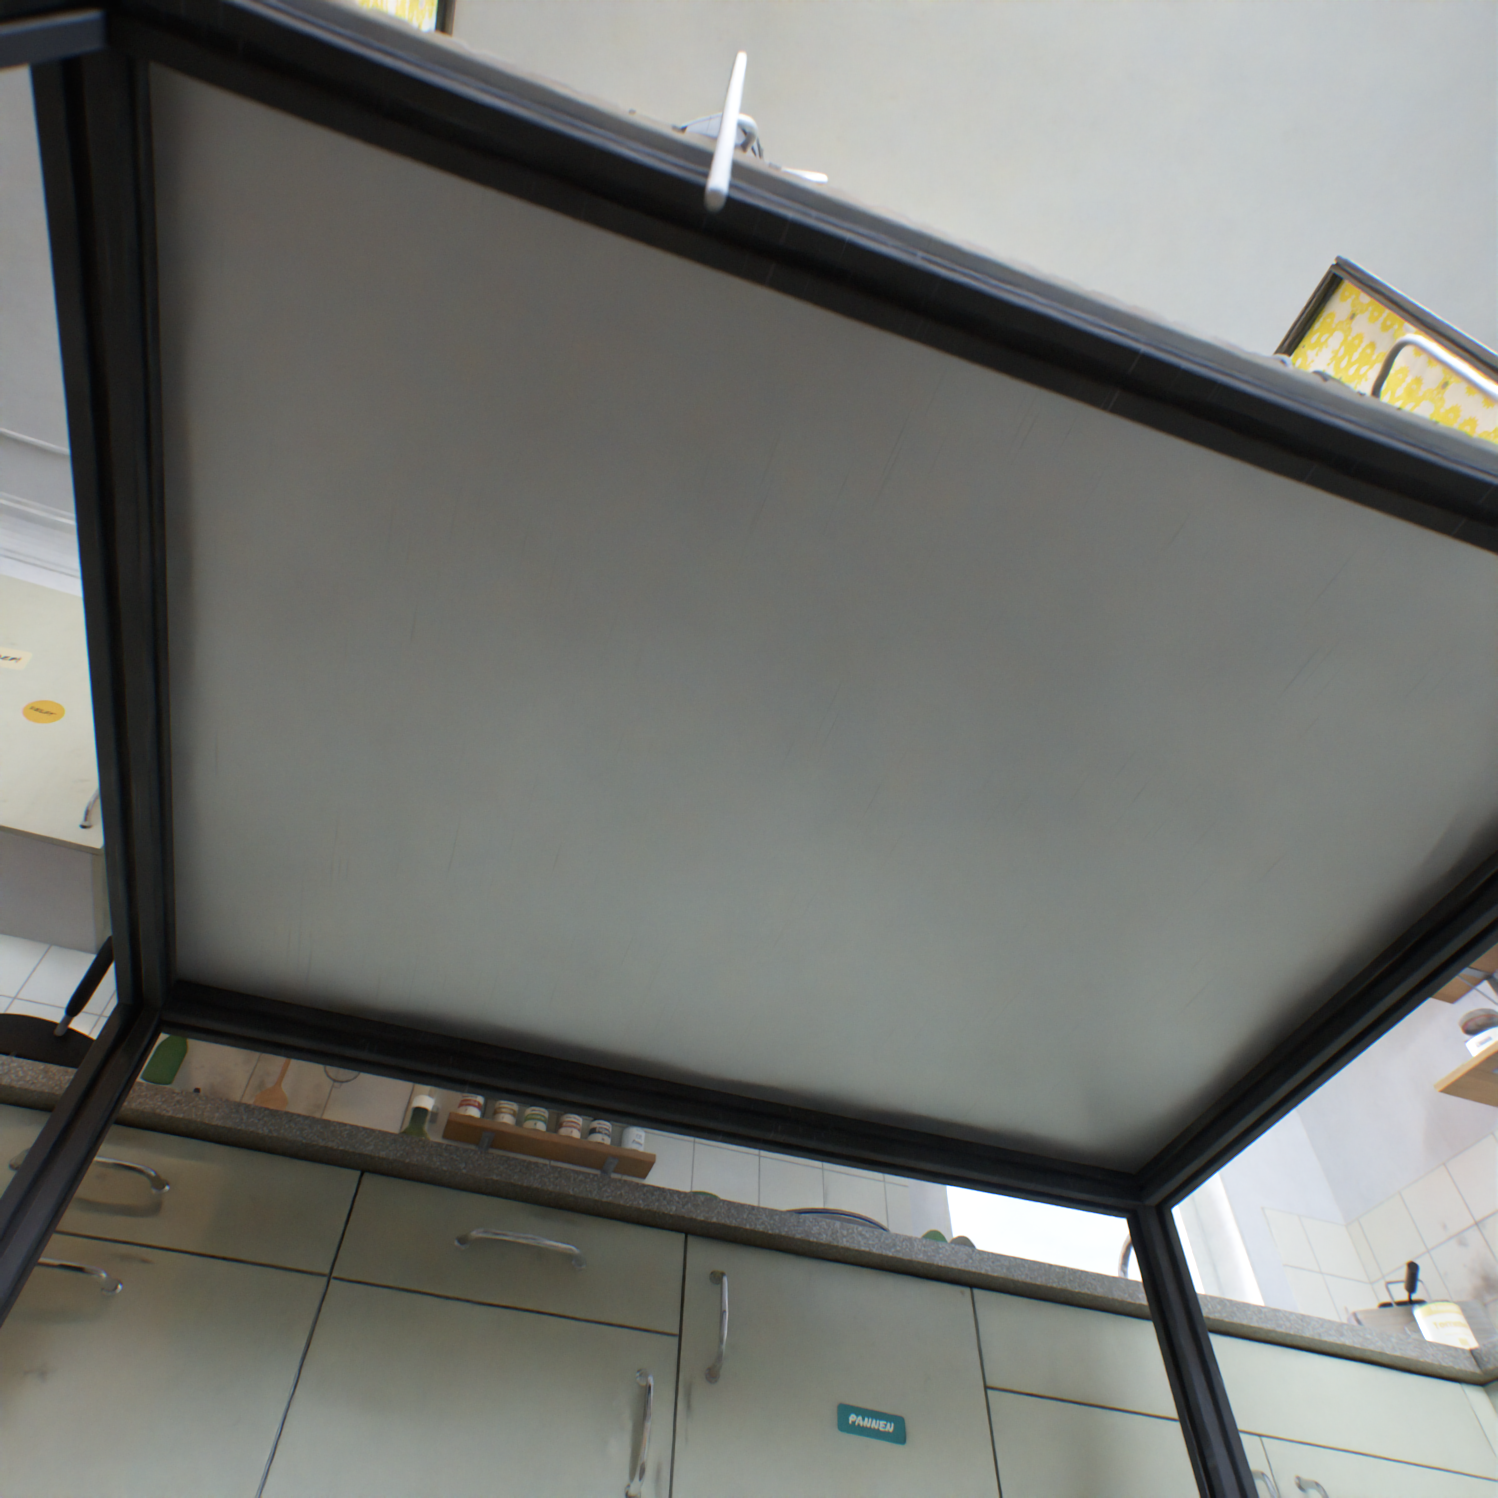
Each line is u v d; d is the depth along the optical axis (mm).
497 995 1199
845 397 753
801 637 885
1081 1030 1228
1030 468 786
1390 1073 2793
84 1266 1196
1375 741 947
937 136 2252
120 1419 1144
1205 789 987
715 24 2131
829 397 754
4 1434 1105
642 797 1002
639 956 1152
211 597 866
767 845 1041
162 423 769
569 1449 1271
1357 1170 2806
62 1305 1199
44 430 2700
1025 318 674
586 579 852
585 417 765
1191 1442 1212
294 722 950
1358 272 1525
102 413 732
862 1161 1339
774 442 776
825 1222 1570
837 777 983
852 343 729
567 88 650
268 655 903
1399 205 2329
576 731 952
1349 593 850
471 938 1137
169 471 796
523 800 1007
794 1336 1469
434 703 934
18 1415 1119
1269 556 830
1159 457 779
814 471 790
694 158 657
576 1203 1479
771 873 1066
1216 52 2153
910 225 685
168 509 816
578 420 767
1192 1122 1347
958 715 935
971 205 2337
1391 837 1023
